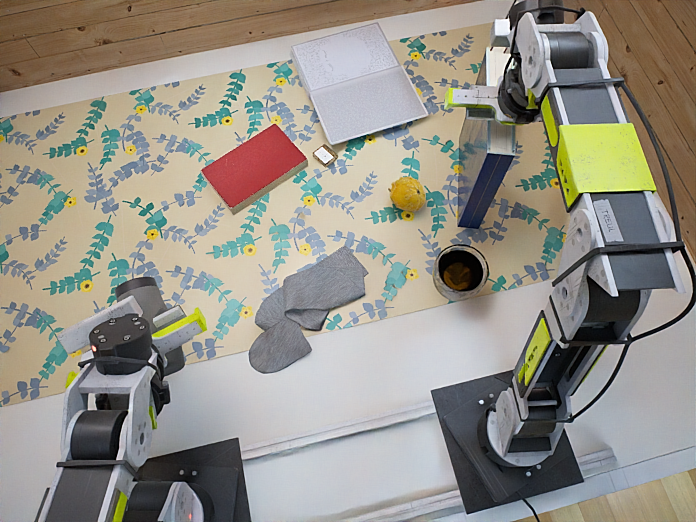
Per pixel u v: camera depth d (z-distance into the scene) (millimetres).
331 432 808
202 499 707
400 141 1037
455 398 816
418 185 924
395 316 898
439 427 824
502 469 760
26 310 907
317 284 913
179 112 1073
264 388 852
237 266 935
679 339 874
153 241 957
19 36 998
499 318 894
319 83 1063
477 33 1149
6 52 1023
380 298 908
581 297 456
